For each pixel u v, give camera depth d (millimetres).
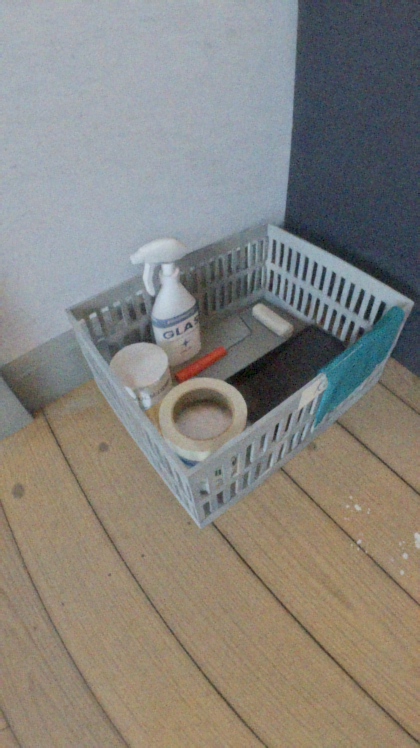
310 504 491
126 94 393
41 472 538
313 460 540
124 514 491
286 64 494
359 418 587
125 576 429
